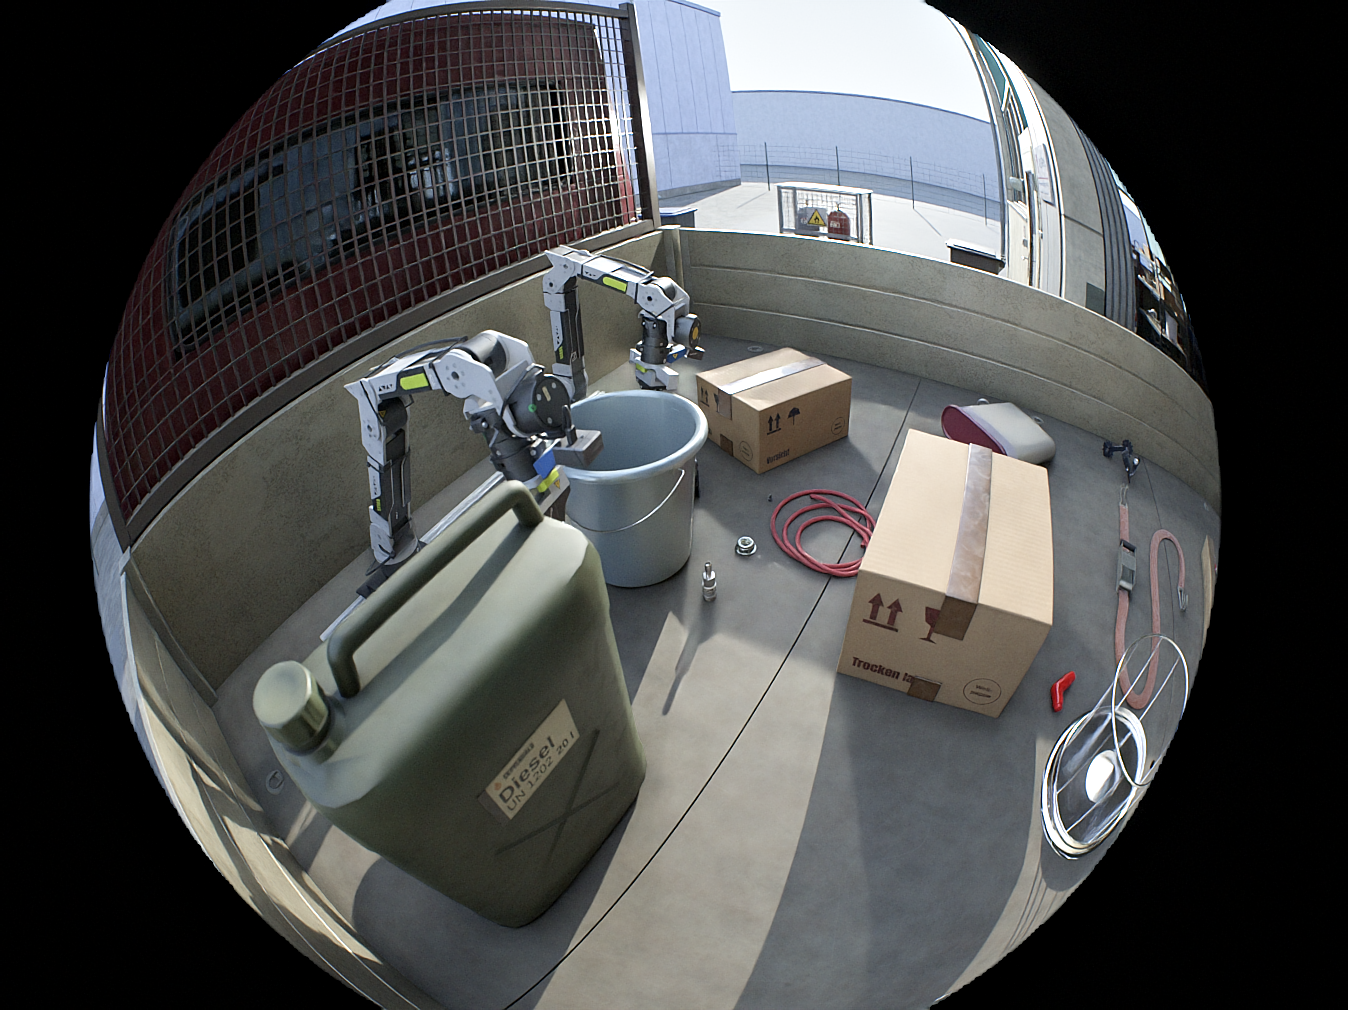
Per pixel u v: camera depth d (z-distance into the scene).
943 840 0.542
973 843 0.520
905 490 0.799
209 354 0.765
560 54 1.224
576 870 0.571
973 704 0.691
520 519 0.481
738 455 1.297
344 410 1.030
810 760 0.697
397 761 0.307
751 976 0.437
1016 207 4.235
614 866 0.597
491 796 0.395
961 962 0.337
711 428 1.361
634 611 0.965
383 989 0.273
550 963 0.469
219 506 0.798
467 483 1.346
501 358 0.609
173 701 0.493
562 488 0.701
